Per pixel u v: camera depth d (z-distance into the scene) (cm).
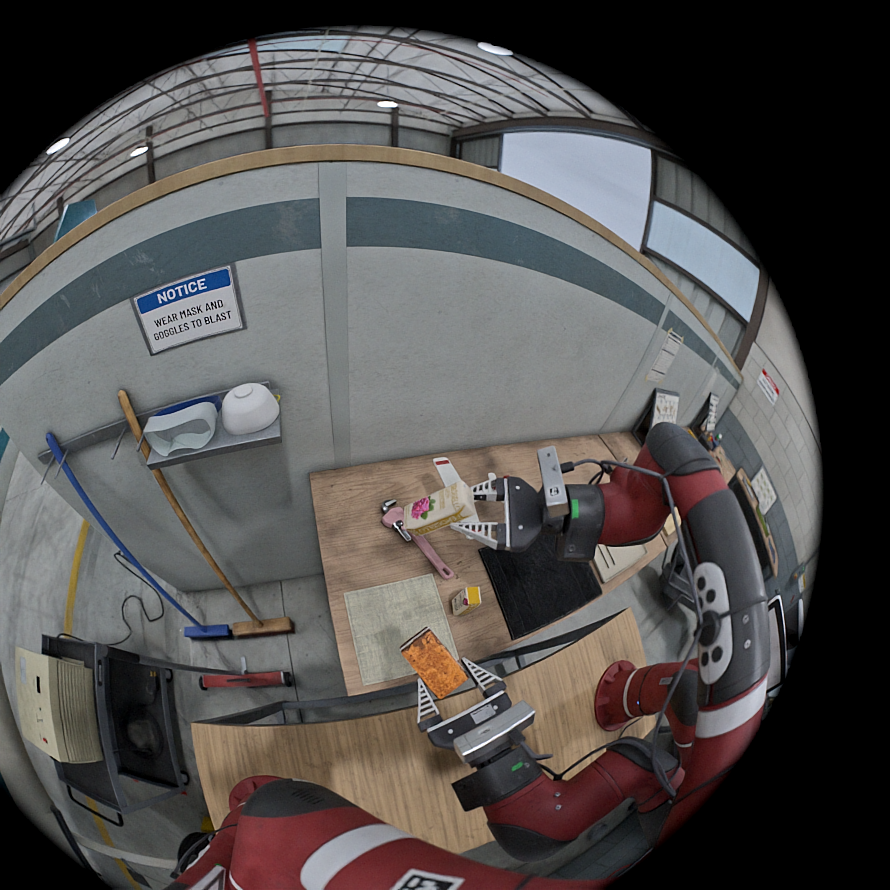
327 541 74.3
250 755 41.4
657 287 40.5
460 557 71.7
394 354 60.4
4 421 34.6
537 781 15.7
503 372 69.2
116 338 38.9
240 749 42.0
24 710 26.7
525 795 14.6
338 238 37.4
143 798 63.0
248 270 38.7
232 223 30.5
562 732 40.8
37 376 33.8
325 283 44.3
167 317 40.3
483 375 69.3
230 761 39.8
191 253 32.4
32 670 38.8
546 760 37.1
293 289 44.0
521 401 79.5
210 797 32.7
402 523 75.0
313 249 38.4
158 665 59.8
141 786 68.7
